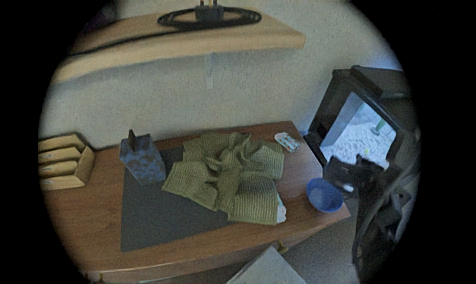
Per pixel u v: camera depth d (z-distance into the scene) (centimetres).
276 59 50.5
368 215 16.9
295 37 21.9
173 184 50.8
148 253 39.0
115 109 51.1
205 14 24.2
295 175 53.7
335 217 44.8
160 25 25.4
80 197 47.6
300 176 53.4
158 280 96.0
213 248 40.3
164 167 53.0
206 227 43.2
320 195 48.7
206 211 45.9
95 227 42.2
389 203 17.9
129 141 38.3
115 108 50.9
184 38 20.1
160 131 62.5
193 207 46.6
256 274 36.8
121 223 43.1
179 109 57.0
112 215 44.7
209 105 58.5
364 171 23.6
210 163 49.6
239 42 21.2
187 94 53.4
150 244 40.1
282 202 48.0
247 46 21.8
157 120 58.4
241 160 56.6
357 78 43.1
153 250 39.6
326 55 52.3
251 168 54.5
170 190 49.5
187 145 60.7
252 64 50.3
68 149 47.3
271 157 57.5
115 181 51.7
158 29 23.7
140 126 58.6
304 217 45.1
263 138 64.0
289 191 50.1
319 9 40.4
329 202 47.2
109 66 19.5
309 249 108.2
